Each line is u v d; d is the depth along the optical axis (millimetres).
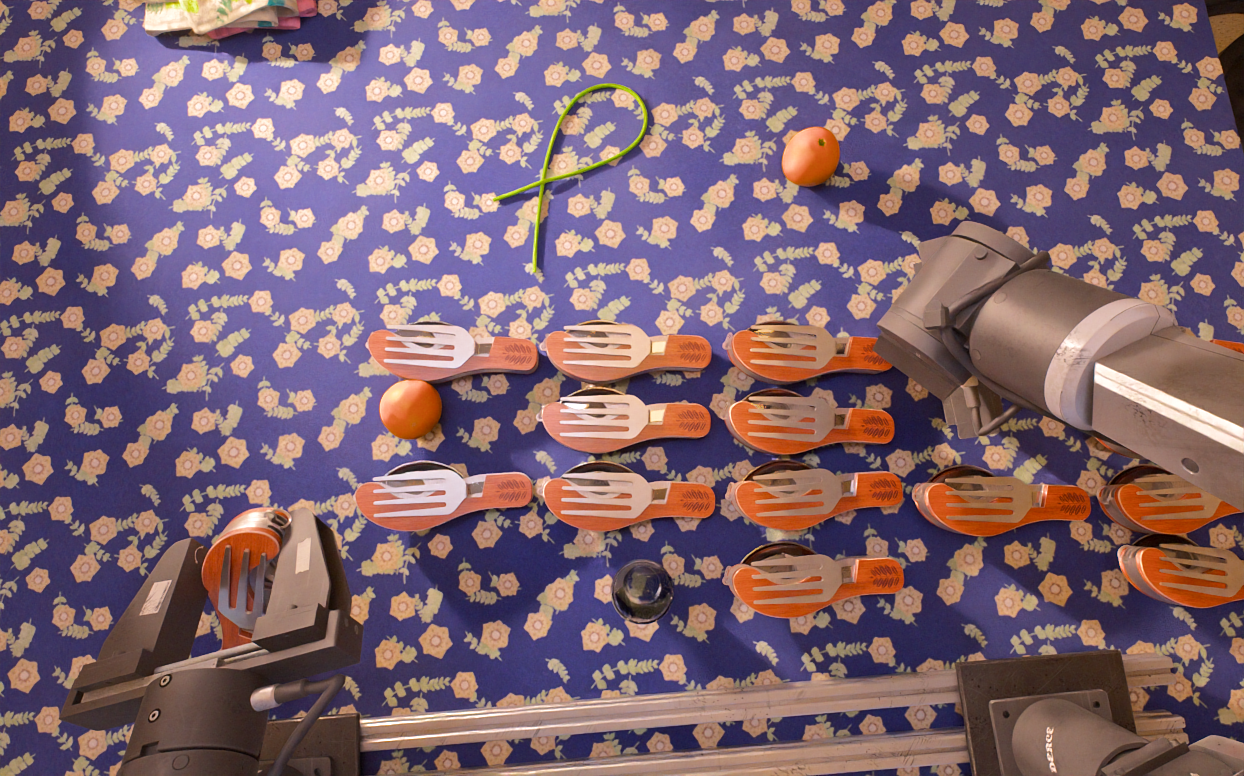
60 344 576
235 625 407
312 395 565
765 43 613
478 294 577
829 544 538
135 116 611
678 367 543
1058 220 580
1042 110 598
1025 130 595
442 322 562
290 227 591
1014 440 549
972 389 442
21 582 543
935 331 328
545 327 572
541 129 602
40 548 547
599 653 526
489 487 524
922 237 579
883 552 536
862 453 549
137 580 542
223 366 570
